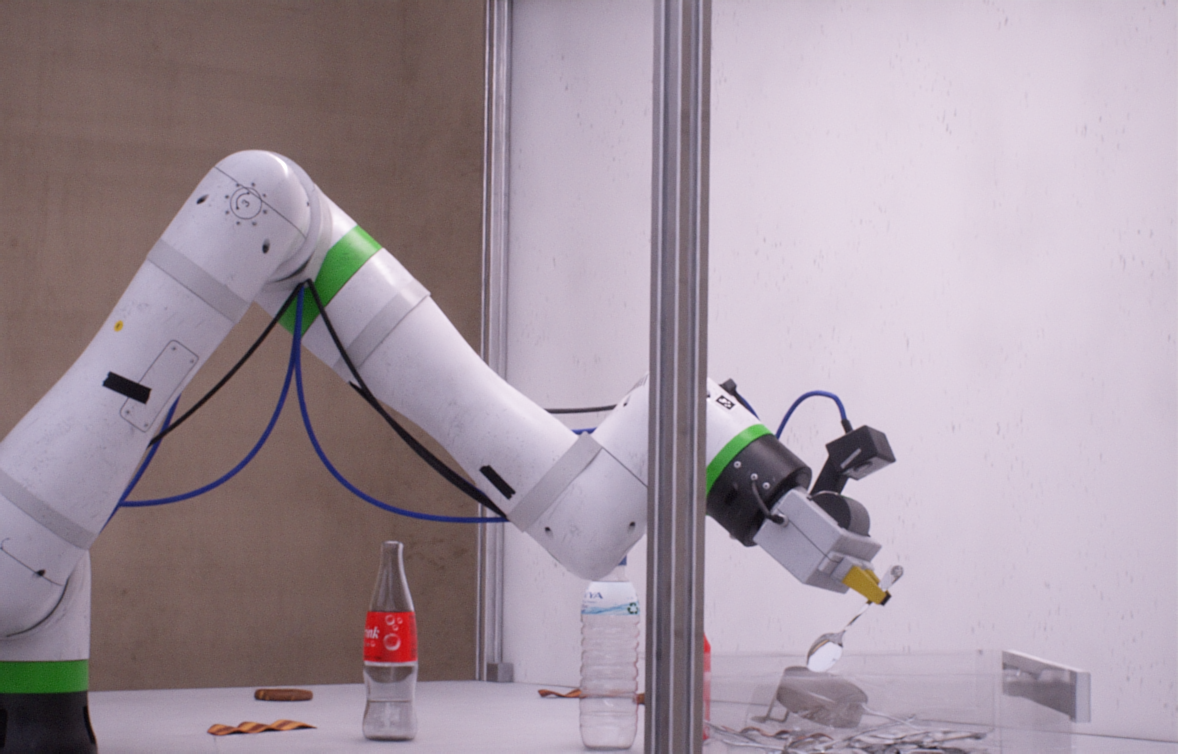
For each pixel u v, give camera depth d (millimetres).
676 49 2039
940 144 3623
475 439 2913
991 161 3555
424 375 2908
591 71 4163
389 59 4771
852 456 2852
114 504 2752
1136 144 3380
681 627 2026
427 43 4737
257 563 4592
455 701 3820
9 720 2860
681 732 2024
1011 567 3500
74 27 4407
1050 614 3451
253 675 4583
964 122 3595
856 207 3737
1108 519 3394
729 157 3928
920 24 3655
